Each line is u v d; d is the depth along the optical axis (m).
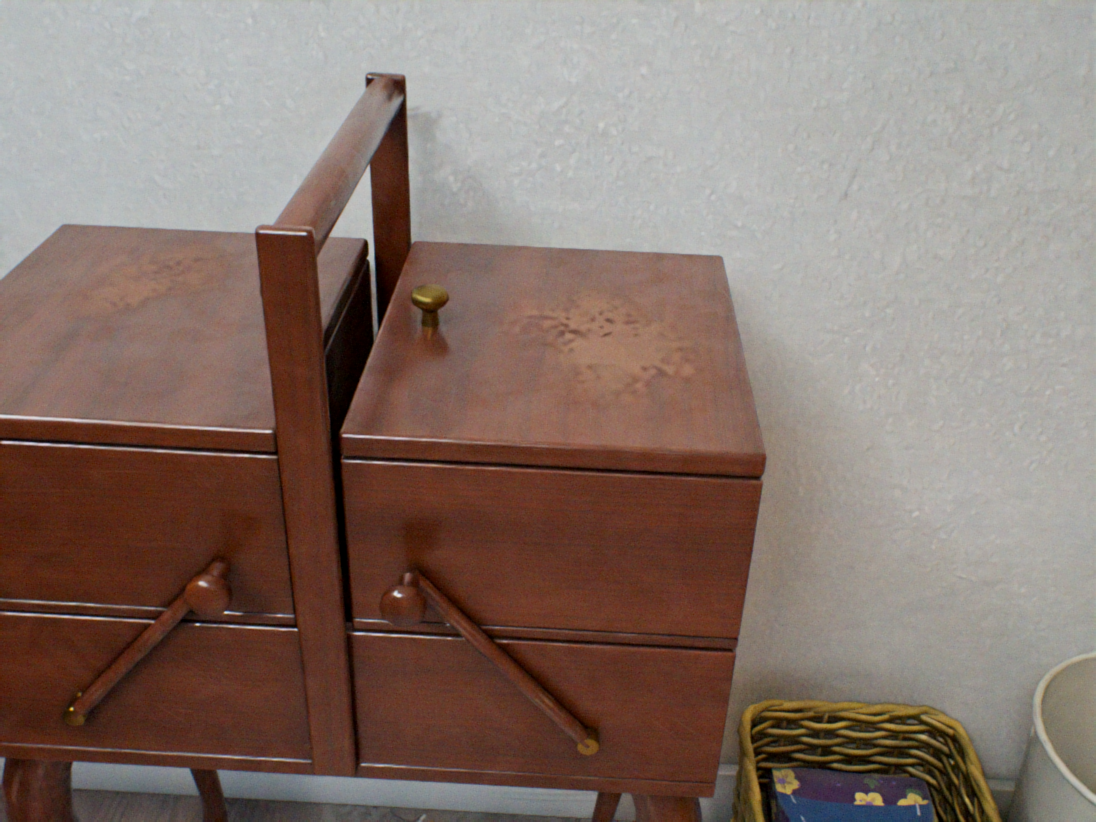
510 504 0.517
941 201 0.728
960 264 0.749
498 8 0.678
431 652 0.566
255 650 0.571
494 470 0.508
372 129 0.575
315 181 0.494
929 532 0.862
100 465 0.516
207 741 0.606
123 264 0.649
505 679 0.574
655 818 0.633
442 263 0.665
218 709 0.593
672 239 0.749
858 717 0.905
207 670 0.579
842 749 0.924
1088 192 0.720
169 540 0.537
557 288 0.641
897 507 0.851
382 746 0.602
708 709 0.578
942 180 0.720
